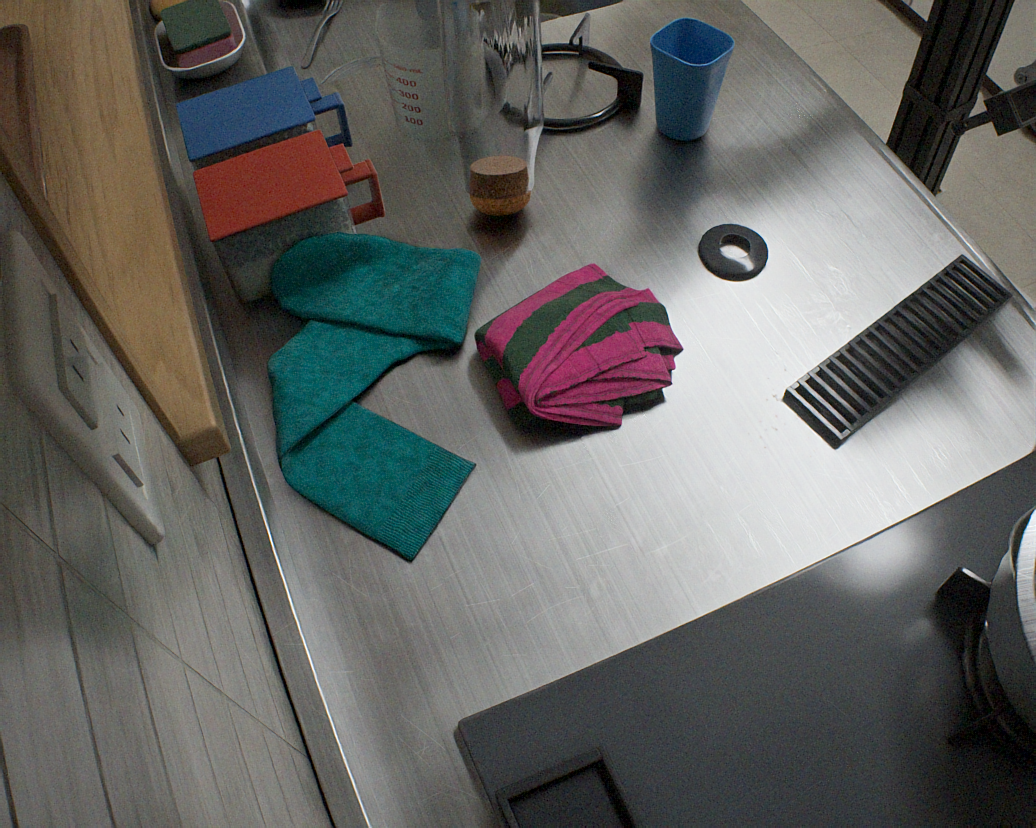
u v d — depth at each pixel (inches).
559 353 25.97
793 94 34.16
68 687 8.08
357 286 28.43
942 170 41.02
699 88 29.99
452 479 24.93
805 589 22.84
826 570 23.10
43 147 23.60
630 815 19.42
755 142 32.58
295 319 28.39
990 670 21.21
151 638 11.51
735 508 24.58
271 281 27.78
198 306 25.75
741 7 37.35
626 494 24.88
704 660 21.90
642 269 29.24
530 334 26.07
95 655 9.18
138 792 8.68
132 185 22.51
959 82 35.42
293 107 28.73
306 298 28.35
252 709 15.77
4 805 5.86
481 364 27.31
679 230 30.16
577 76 34.78
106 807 7.71
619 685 21.61
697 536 24.16
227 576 18.58
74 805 7.05
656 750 20.72
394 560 23.92
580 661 22.36
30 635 7.69
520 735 20.98
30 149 22.92
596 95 34.11
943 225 30.30
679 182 31.42
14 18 27.68
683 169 31.78
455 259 28.26
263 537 21.74
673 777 20.35
